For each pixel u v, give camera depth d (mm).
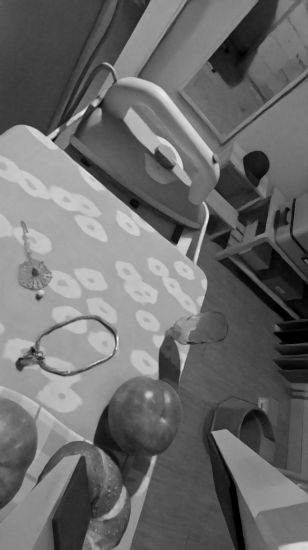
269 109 1553
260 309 2142
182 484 1324
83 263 363
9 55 349
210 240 1994
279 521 58
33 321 306
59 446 288
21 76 414
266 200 1934
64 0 371
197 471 1394
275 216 1759
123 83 366
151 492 1221
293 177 1816
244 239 2028
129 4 2200
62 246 352
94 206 399
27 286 313
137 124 425
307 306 2174
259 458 89
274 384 1987
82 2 419
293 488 73
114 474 281
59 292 333
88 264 367
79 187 392
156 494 1232
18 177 342
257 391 1850
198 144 399
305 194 1692
